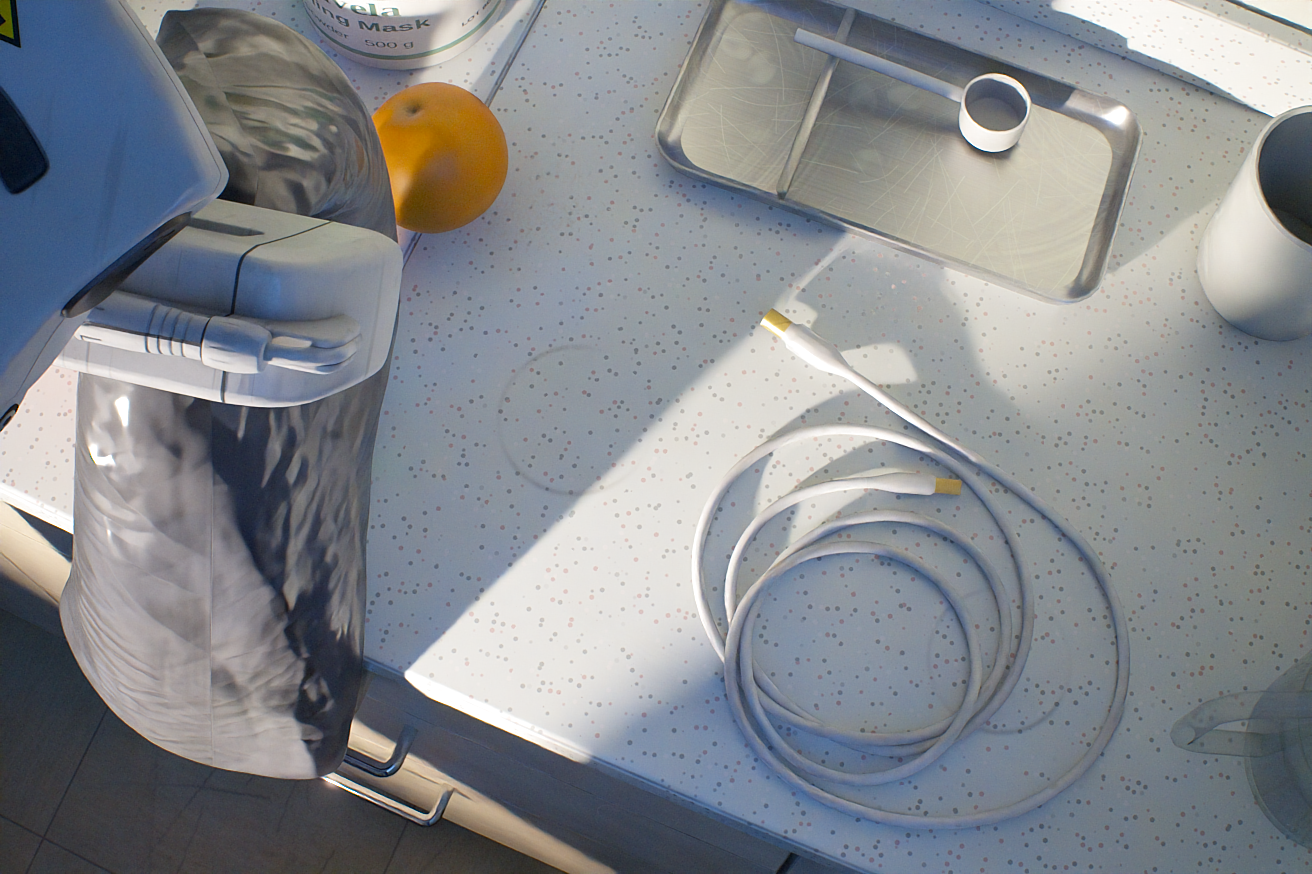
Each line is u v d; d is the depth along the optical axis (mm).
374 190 598
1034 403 800
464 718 863
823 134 849
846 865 724
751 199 838
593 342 809
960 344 811
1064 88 849
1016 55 871
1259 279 767
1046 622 762
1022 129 830
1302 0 796
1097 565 766
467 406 796
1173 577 770
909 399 800
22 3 318
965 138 850
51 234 321
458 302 815
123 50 322
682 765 737
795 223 833
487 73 862
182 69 545
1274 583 769
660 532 775
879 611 763
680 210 835
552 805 1037
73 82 320
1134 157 832
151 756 1525
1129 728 744
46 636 1564
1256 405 802
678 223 832
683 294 818
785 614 762
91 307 342
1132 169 829
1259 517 781
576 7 878
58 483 779
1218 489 786
